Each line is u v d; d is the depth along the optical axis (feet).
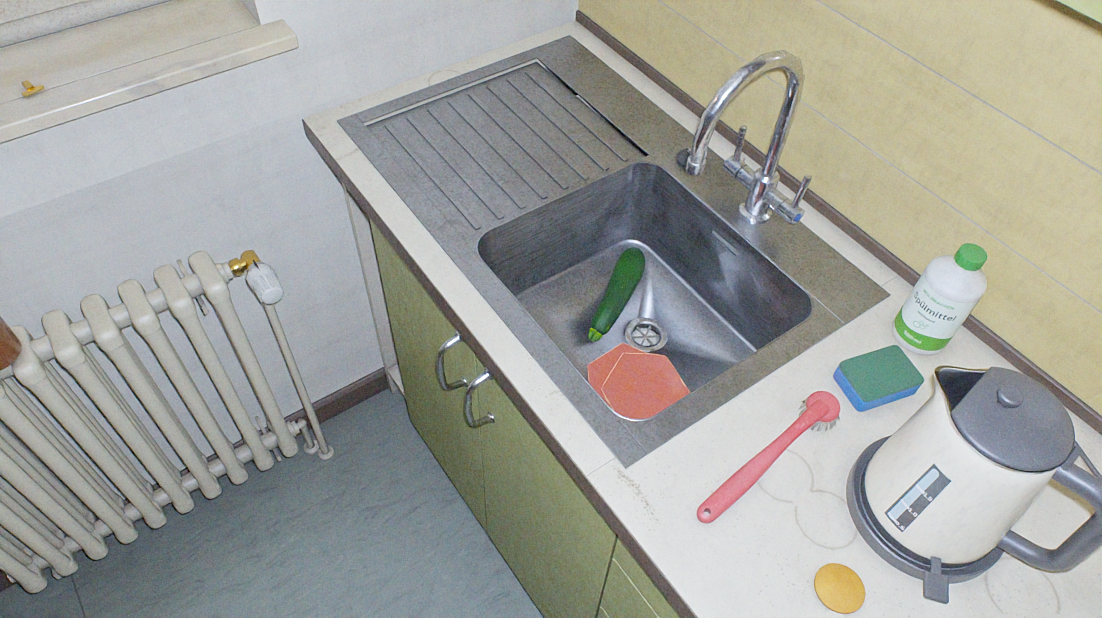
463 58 4.916
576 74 4.774
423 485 6.238
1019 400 2.453
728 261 4.128
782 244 3.935
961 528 2.664
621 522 2.992
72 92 3.581
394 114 4.548
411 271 4.212
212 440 5.166
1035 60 2.881
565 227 4.283
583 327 4.298
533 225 4.104
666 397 3.907
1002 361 3.540
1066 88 2.834
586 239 4.476
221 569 5.758
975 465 2.474
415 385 5.450
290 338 5.698
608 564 3.623
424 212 3.980
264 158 4.538
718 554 2.924
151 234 4.430
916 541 2.805
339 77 4.473
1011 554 2.968
